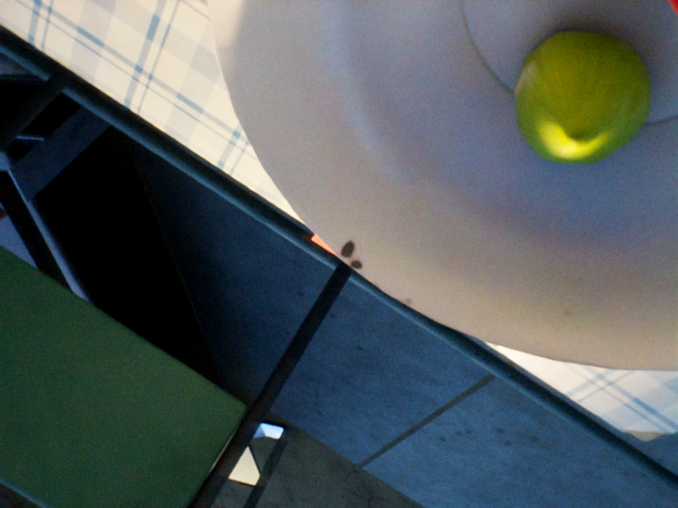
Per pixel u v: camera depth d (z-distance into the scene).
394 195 0.330
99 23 0.375
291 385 1.911
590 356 0.306
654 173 0.306
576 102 0.258
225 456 0.737
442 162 0.330
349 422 1.930
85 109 1.176
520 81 0.283
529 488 1.837
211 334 1.886
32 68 1.034
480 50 0.307
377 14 0.298
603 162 0.313
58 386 0.704
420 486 2.016
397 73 0.313
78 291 1.664
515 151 0.323
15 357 0.699
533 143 0.284
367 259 0.319
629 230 0.318
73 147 1.162
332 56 0.306
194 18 0.352
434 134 0.325
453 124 0.323
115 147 1.303
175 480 0.714
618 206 0.317
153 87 0.391
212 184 1.061
